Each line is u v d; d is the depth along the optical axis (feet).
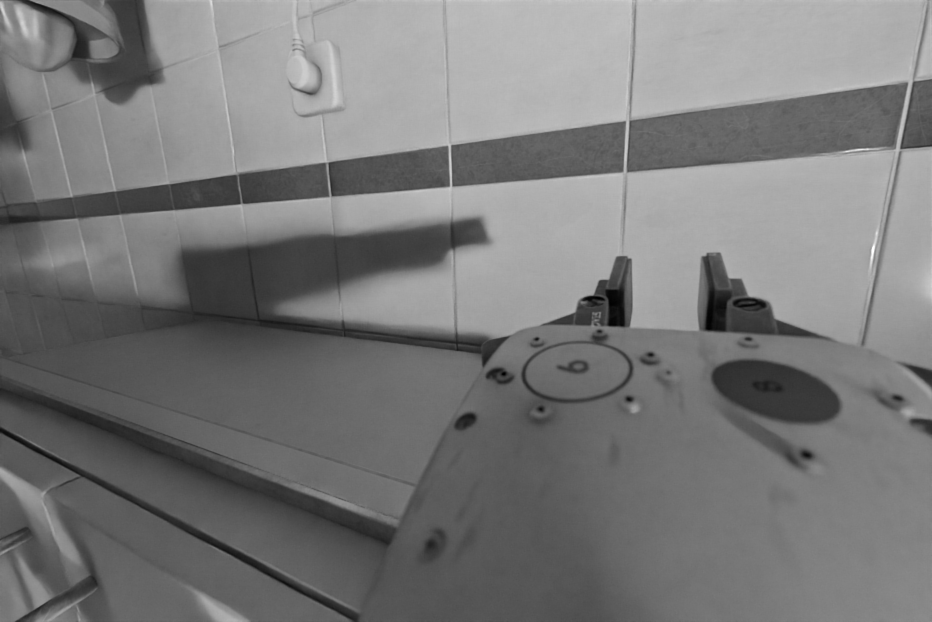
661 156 1.119
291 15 1.581
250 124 1.806
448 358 1.432
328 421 0.951
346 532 0.589
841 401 0.217
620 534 0.166
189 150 2.036
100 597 0.674
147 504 0.666
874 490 0.167
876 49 0.892
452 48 1.320
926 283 0.935
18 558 0.878
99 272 2.742
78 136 2.493
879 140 0.919
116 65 2.165
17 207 3.120
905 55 0.874
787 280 1.050
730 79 1.016
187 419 0.891
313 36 1.560
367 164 1.567
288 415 0.988
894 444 0.187
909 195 0.917
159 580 0.541
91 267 2.779
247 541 0.575
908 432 0.193
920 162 0.898
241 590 0.497
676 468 0.191
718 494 0.175
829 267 1.007
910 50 0.869
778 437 0.199
